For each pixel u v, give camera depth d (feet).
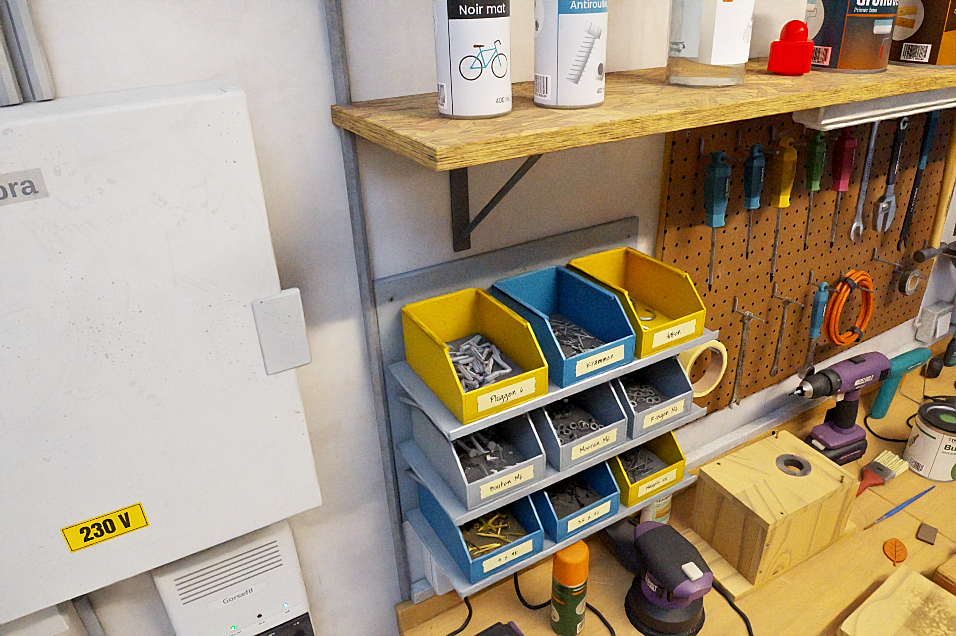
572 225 2.880
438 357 2.294
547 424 2.585
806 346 4.176
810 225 3.675
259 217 1.809
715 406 3.892
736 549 3.444
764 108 2.060
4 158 1.450
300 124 2.124
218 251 1.788
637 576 3.364
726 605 3.344
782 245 3.609
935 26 2.604
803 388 3.891
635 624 3.245
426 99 2.168
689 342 2.671
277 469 2.160
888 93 2.378
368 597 3.143
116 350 1.748
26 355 1.635
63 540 1.873
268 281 1.895
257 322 1.922
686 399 2.859
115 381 1.778
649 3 2.628
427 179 2.437
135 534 1.986
